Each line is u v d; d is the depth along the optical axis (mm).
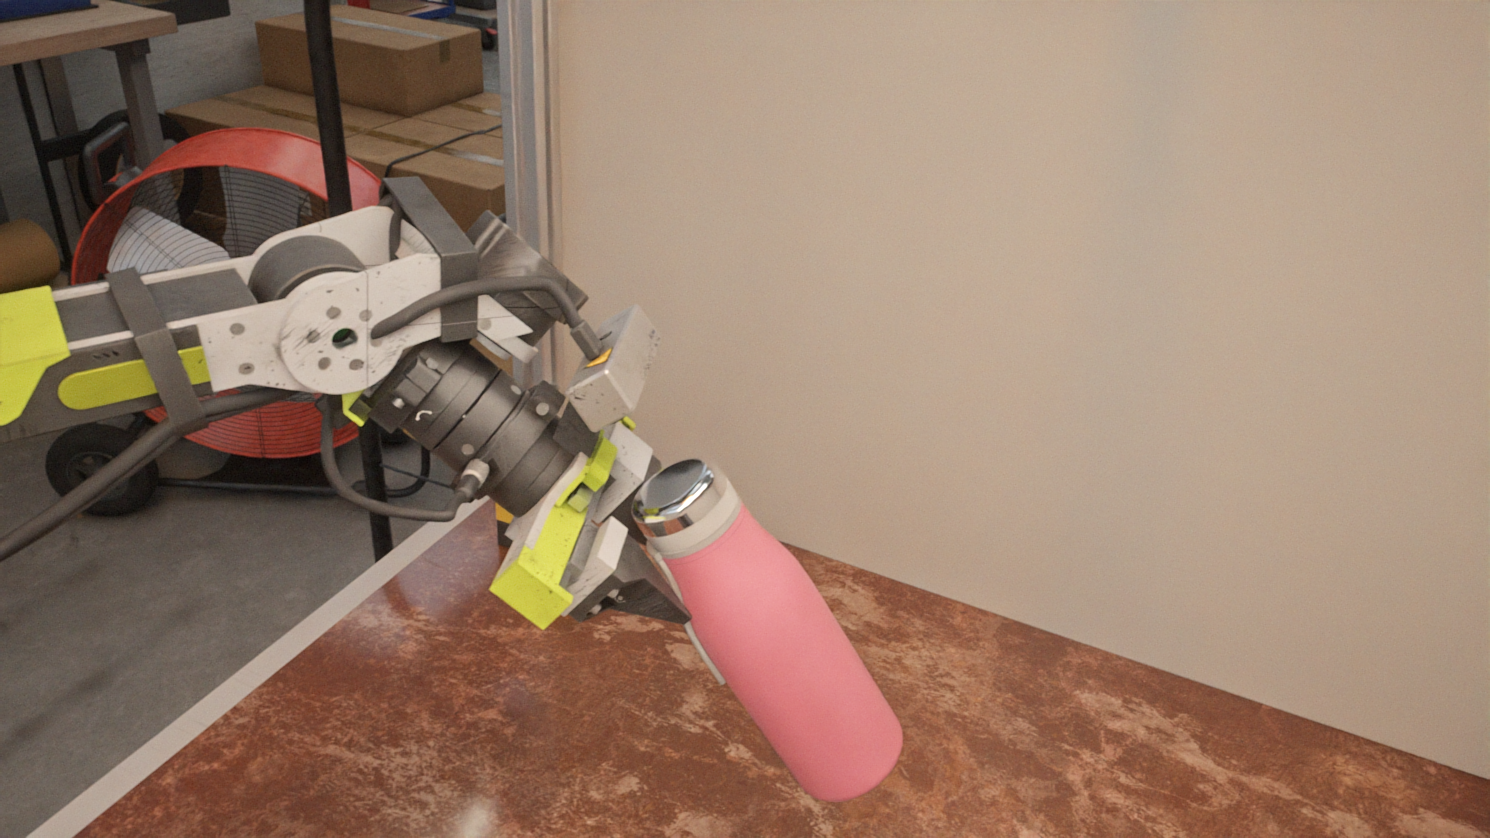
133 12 2369
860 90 916
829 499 1118
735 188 1007
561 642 1015
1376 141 774
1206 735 970
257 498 2412
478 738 911
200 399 2382
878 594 1106
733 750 919
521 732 920
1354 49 755
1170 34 799
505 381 565
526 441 553
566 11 1001
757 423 1114
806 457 1107
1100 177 865
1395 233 794
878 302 996
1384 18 740
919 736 946
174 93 3382
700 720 945
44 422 442
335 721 916
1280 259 835
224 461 2524
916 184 931
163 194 2563
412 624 1022
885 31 886
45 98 3024
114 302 478
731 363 1095
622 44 991
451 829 833
